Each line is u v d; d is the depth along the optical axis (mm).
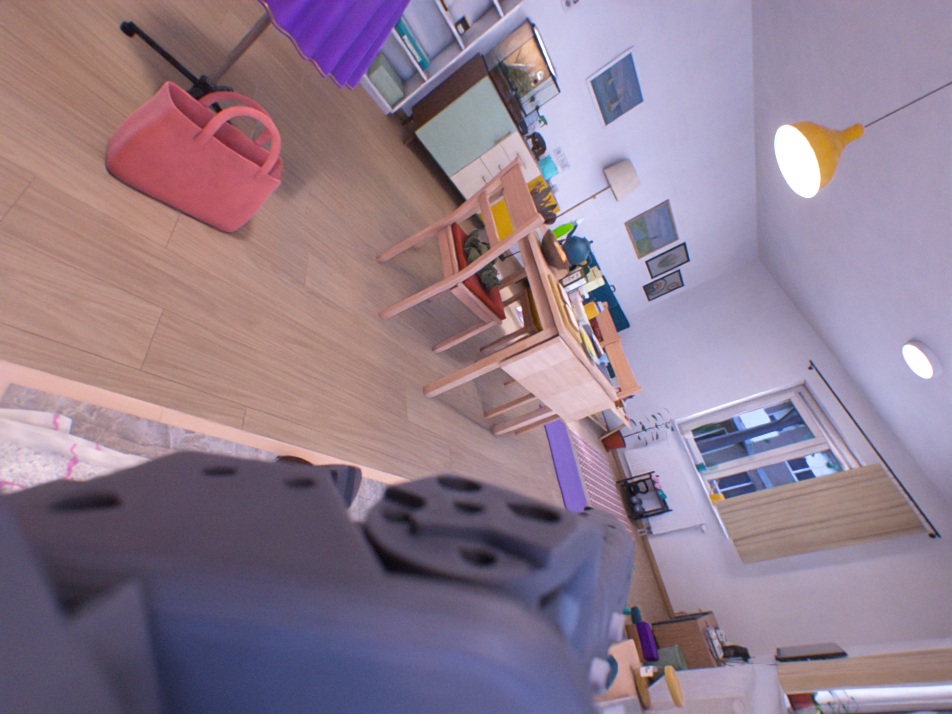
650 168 4152
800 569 4031
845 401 4378
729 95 3658
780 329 4990
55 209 948
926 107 2109
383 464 1539
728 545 4402
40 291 861
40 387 214
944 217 2309
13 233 863
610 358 2655
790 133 1883
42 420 191
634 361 5815
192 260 1197
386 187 2621
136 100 1260
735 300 5416
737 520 4305
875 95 2382
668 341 5671
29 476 166
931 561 3617
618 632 66
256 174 1184
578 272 2049
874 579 3749
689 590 4422
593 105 3566
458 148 3291
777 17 2898
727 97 3670
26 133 963
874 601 3695
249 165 1150
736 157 4184
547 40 3126
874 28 2192
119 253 1029
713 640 3214
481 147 3310
